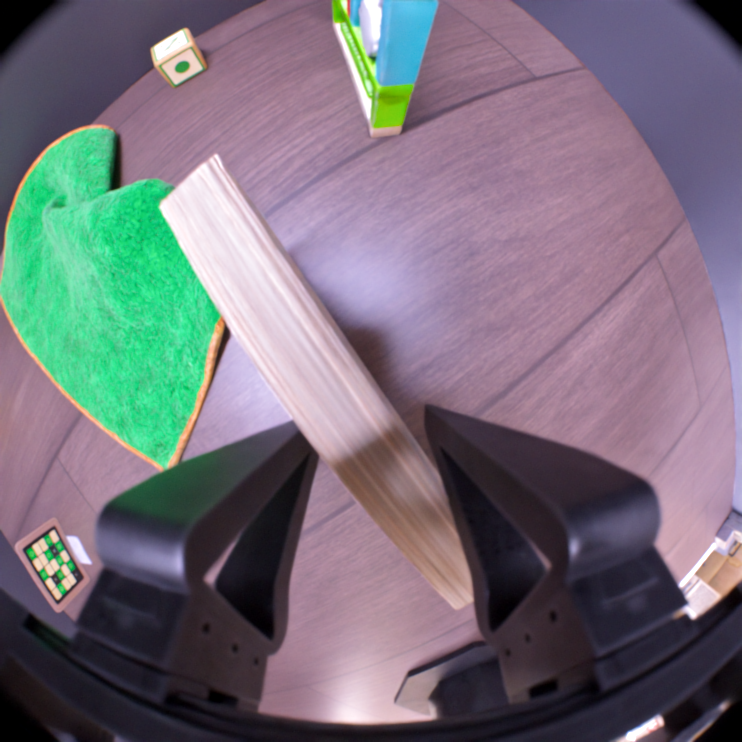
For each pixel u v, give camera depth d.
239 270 0.072
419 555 0.087
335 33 0.141
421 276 0.177
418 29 0.073
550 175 0.169
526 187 0.170
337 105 0.155
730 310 0.177
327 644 0.221
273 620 0.055
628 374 0.196
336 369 0.077
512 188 0.170
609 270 0.182
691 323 0.193
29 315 0.155
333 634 0.219
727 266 0.157
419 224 0.172
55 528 0.182
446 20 0.141
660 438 0.208
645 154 0.166
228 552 0.200
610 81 0.142
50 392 0.172
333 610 0.213
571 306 0.185
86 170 0.122
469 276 0.179
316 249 0.171
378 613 0.216
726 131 0.078
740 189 0.100
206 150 0.155
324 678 0.233
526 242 0.177
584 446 0.202
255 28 0.134
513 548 0.063
